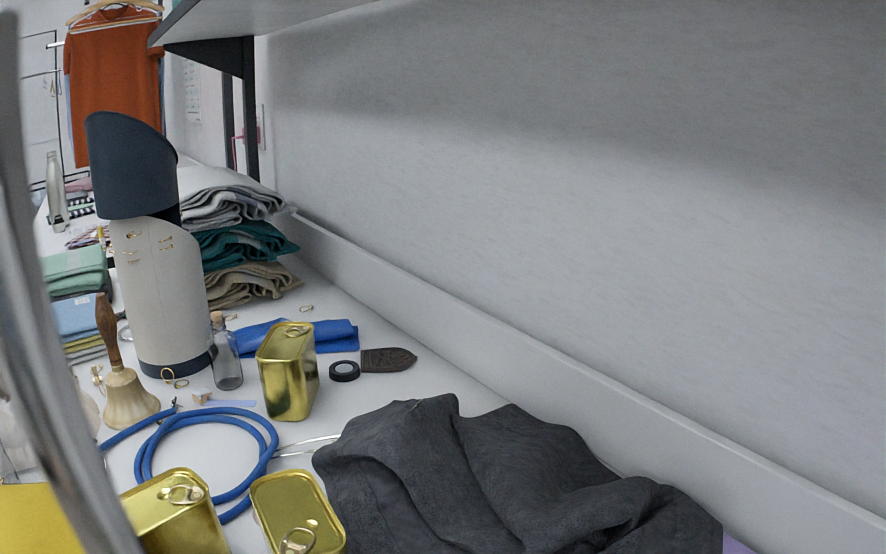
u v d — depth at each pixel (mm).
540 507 428
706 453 424
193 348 675
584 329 556
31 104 3692
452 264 721
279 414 591
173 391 640
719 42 357
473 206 659
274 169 1214
